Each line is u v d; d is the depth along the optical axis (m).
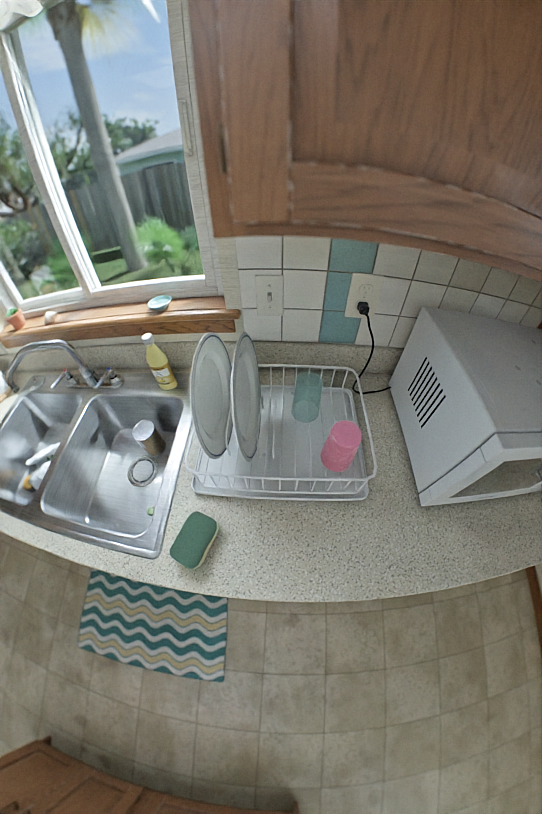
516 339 0.440
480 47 0.059
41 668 0.693
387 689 0.741
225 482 0.547
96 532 0.461
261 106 0.125
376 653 0.863
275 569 0.434
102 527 0.633
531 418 0.301
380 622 0.959
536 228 0.157
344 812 0.342
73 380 0.733
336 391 0.710
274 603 1.054
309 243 0.484
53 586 1.003
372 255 0.490
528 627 0.771
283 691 0.777
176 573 0.424
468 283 0.501
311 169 0.164
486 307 0.541
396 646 0.872
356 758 0.531
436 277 0.506
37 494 0.504
